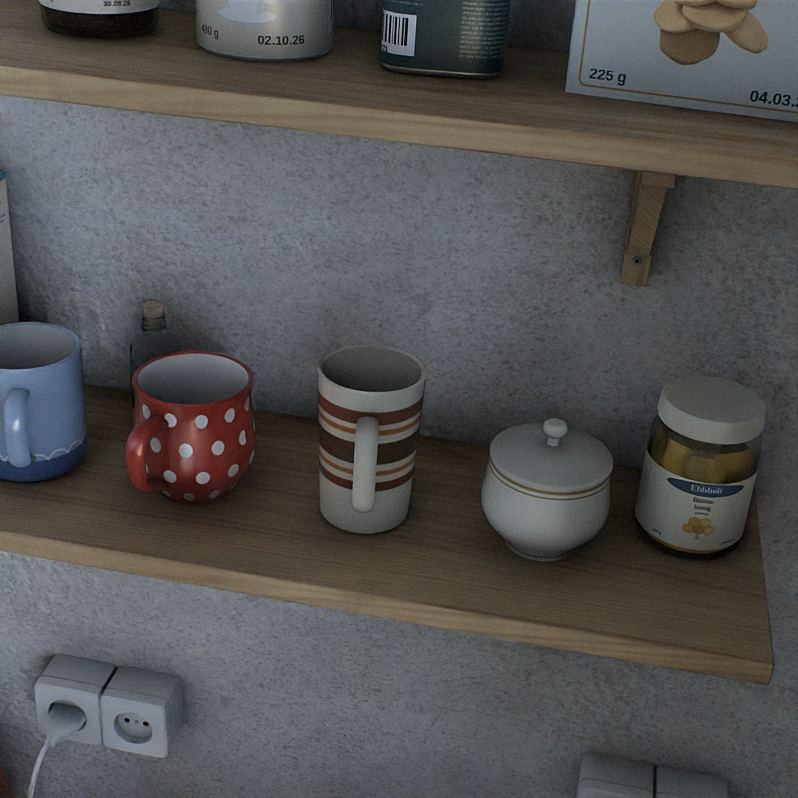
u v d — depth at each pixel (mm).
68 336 919
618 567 860
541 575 846
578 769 1138
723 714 1077
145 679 1174
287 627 1128
